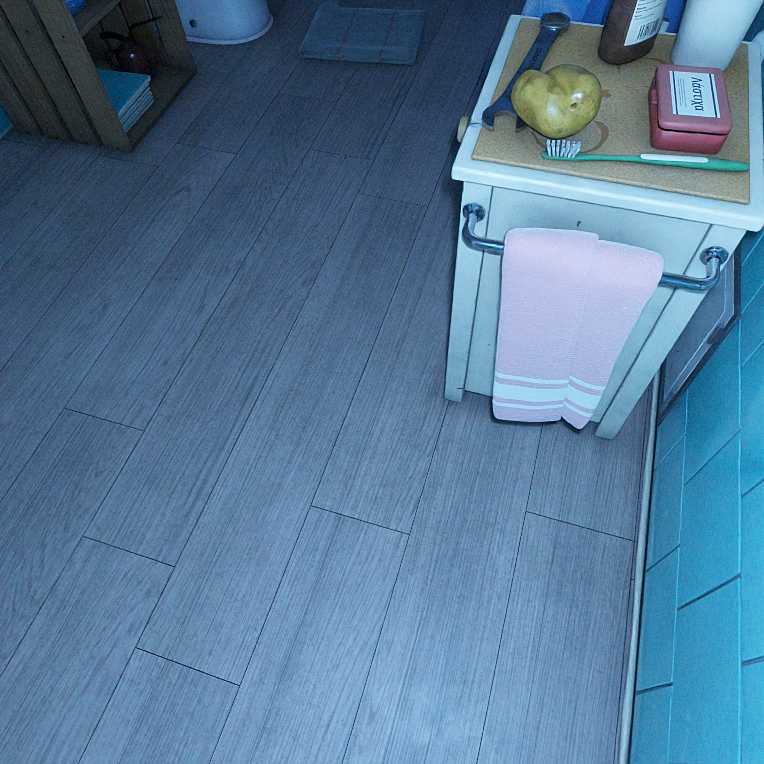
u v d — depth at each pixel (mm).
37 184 1304
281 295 1106
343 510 878
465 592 809
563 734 717
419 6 1646
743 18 589
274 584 825
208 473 919
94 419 979
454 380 917
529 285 605
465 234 610
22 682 771
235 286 1122
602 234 612
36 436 966
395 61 1494
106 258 1175
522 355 679
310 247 1169
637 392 802
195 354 1041
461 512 869
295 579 828
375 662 767
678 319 670
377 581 822
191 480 914
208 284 1127
